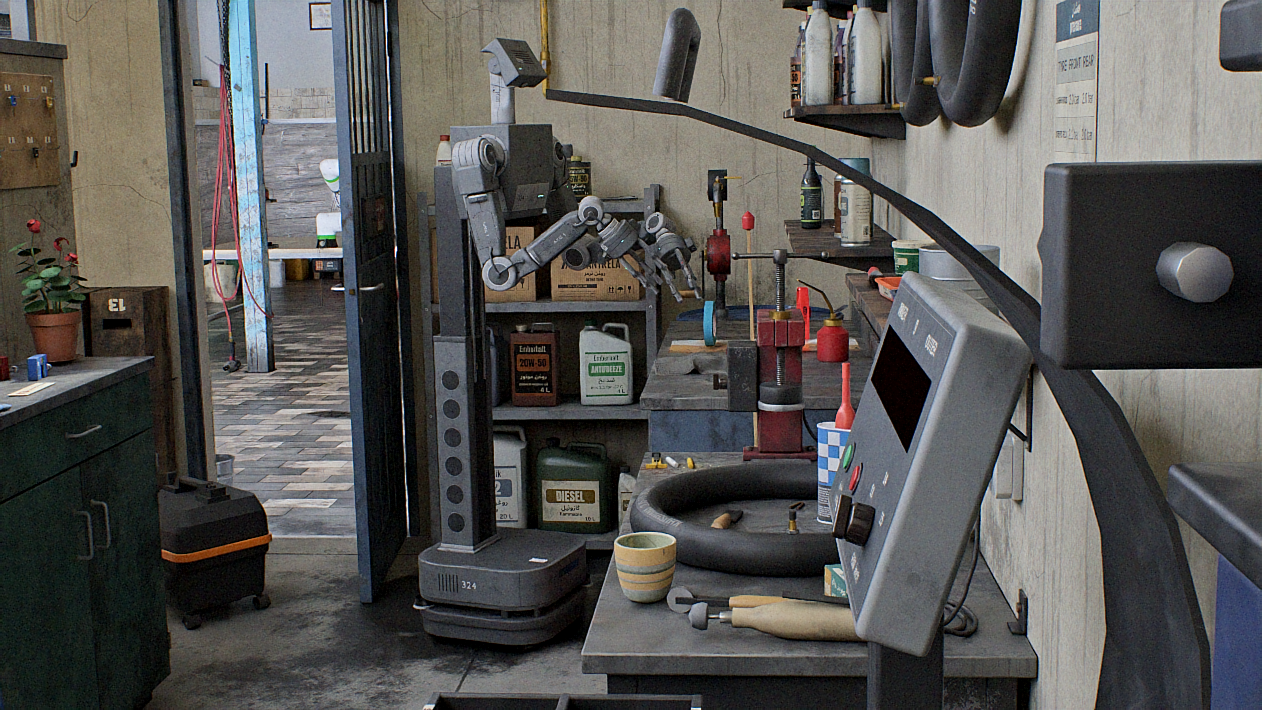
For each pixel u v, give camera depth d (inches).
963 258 36.16
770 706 74.81
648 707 62.84
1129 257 16.51
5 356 138.90
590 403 204.21
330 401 333.39
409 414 217.21
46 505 129.17
